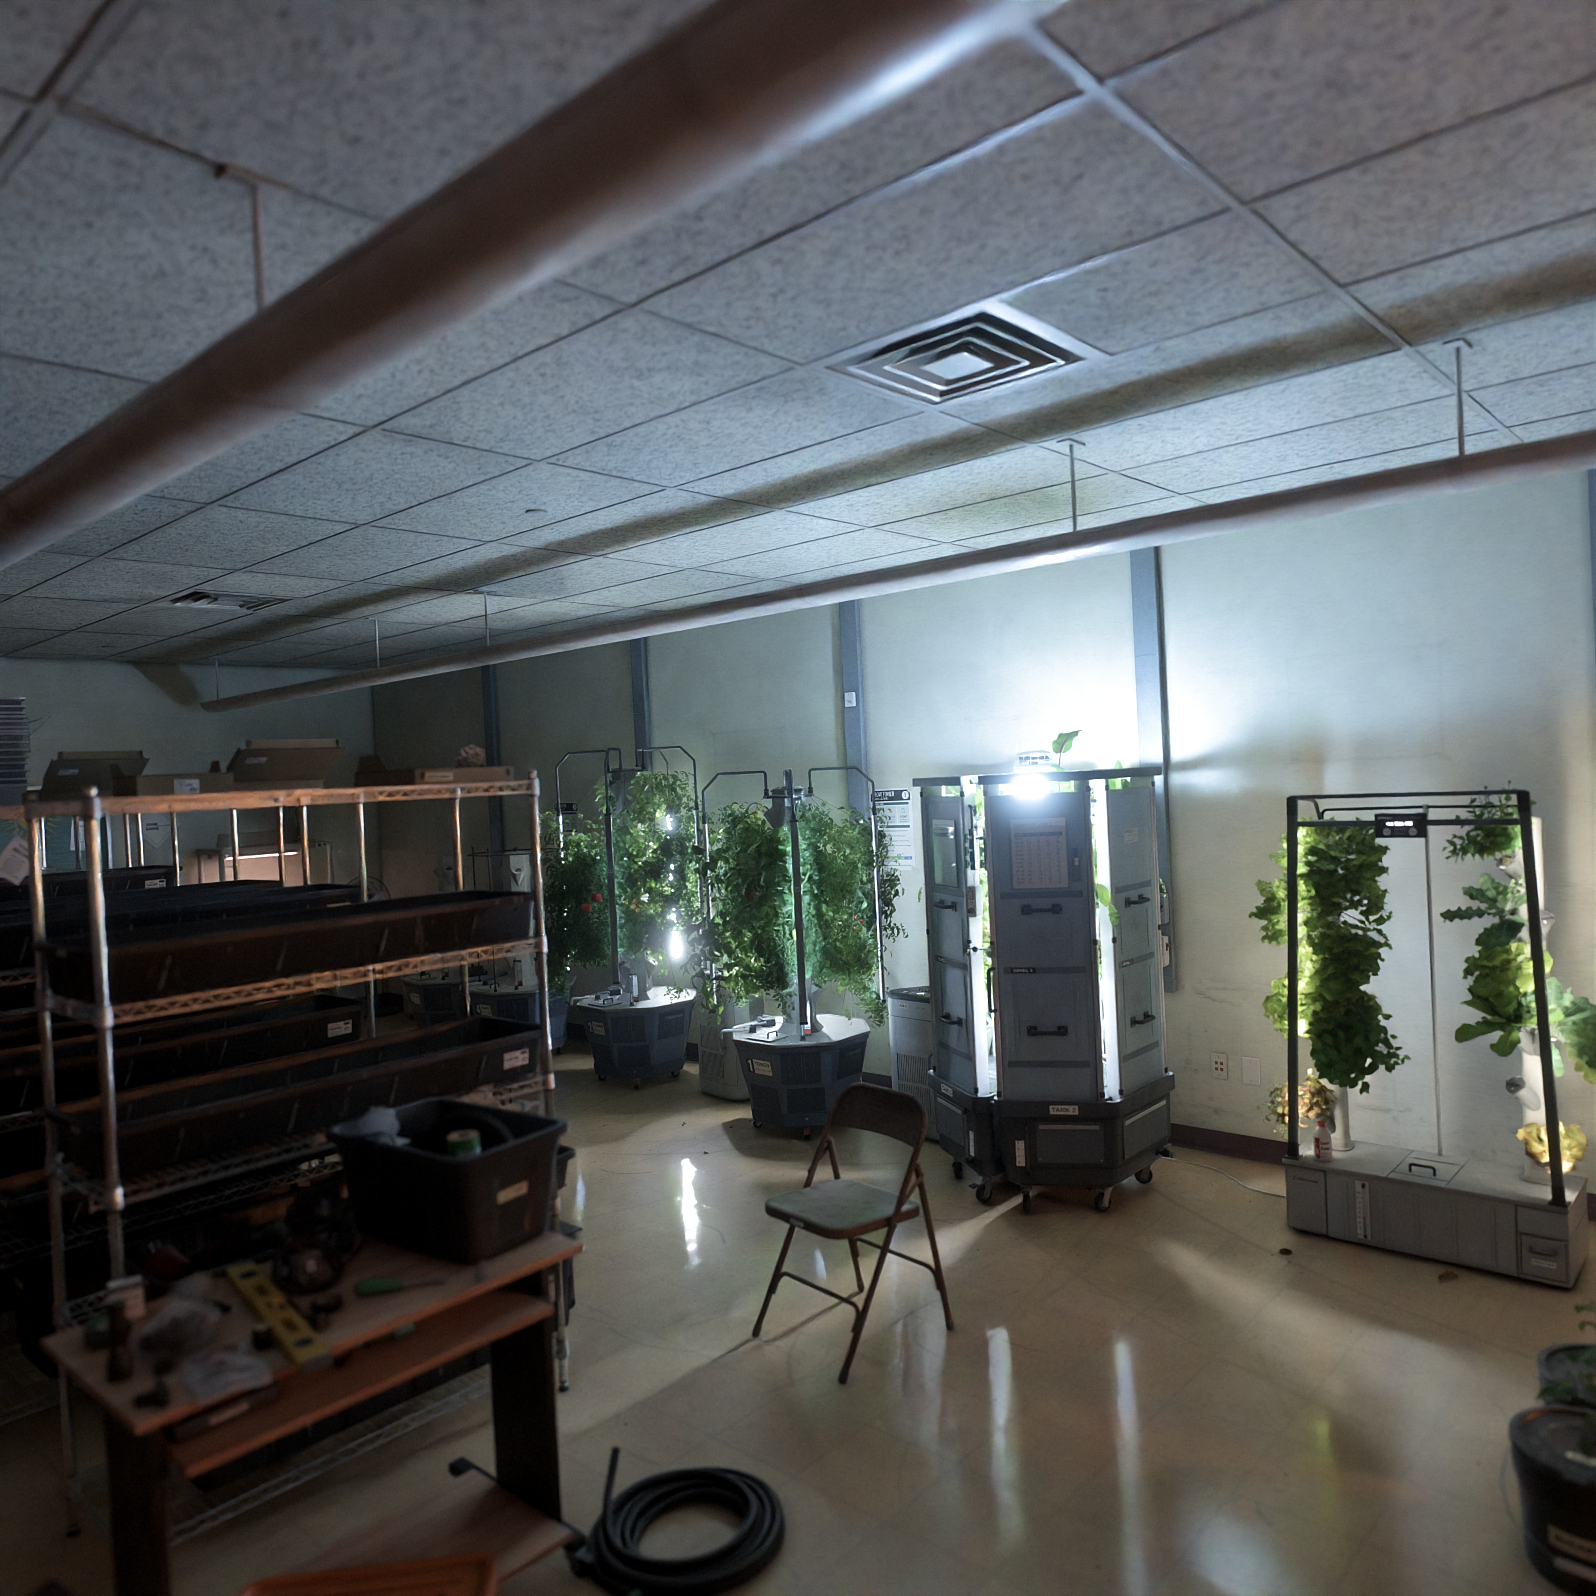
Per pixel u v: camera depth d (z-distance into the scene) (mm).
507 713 9032
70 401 3243
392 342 1875
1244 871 5285
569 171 1415
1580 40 1912
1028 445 4153
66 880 5055
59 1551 2910
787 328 2971
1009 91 1978
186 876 9204
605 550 5644
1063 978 4717
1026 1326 3831
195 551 5218
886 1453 3155
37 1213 3444
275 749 3986
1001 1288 4120
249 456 3835
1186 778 5447
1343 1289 3983
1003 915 4760
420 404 3421
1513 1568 2597
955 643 6266
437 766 9728
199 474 4016
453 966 8579
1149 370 3425
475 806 9379
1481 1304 3828
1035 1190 5055
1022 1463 3079
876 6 1126
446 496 4462
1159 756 5483
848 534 5548
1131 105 2038
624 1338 3885
